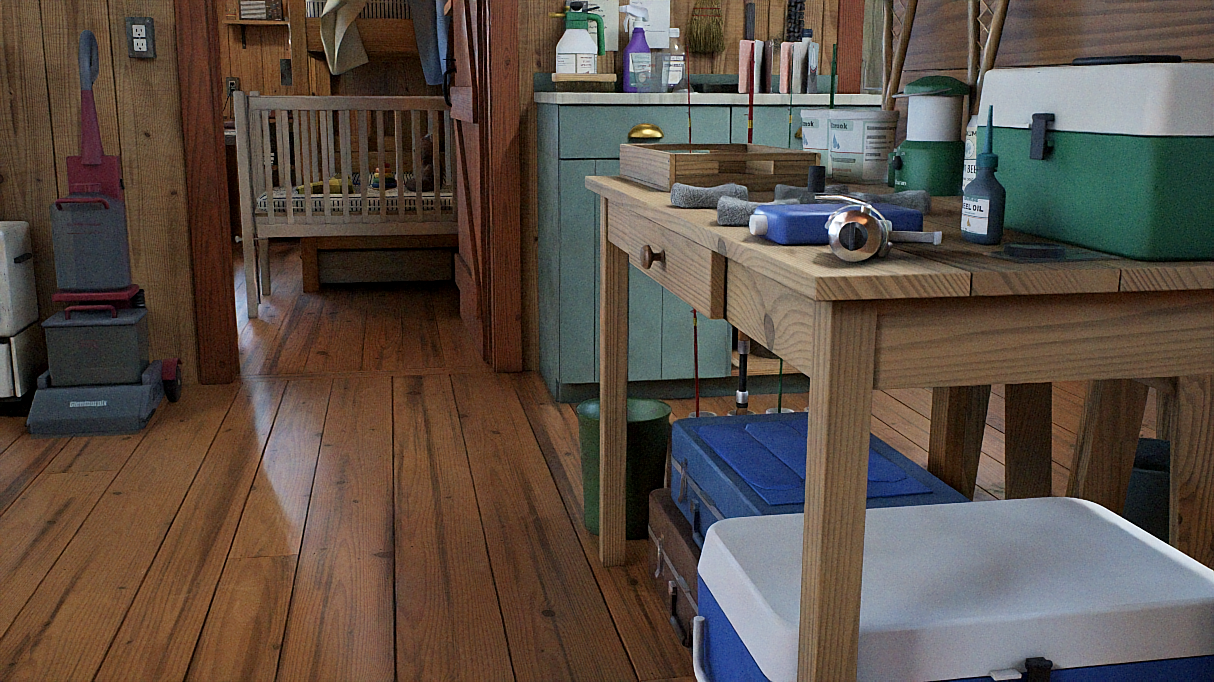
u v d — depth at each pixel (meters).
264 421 3.197
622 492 2.201
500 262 3.679
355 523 2.448
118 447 2.958
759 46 3.344
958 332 1.049
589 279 3.261
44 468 2.800
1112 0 1.503
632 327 3.314
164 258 3.502
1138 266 1.042
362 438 3.046
